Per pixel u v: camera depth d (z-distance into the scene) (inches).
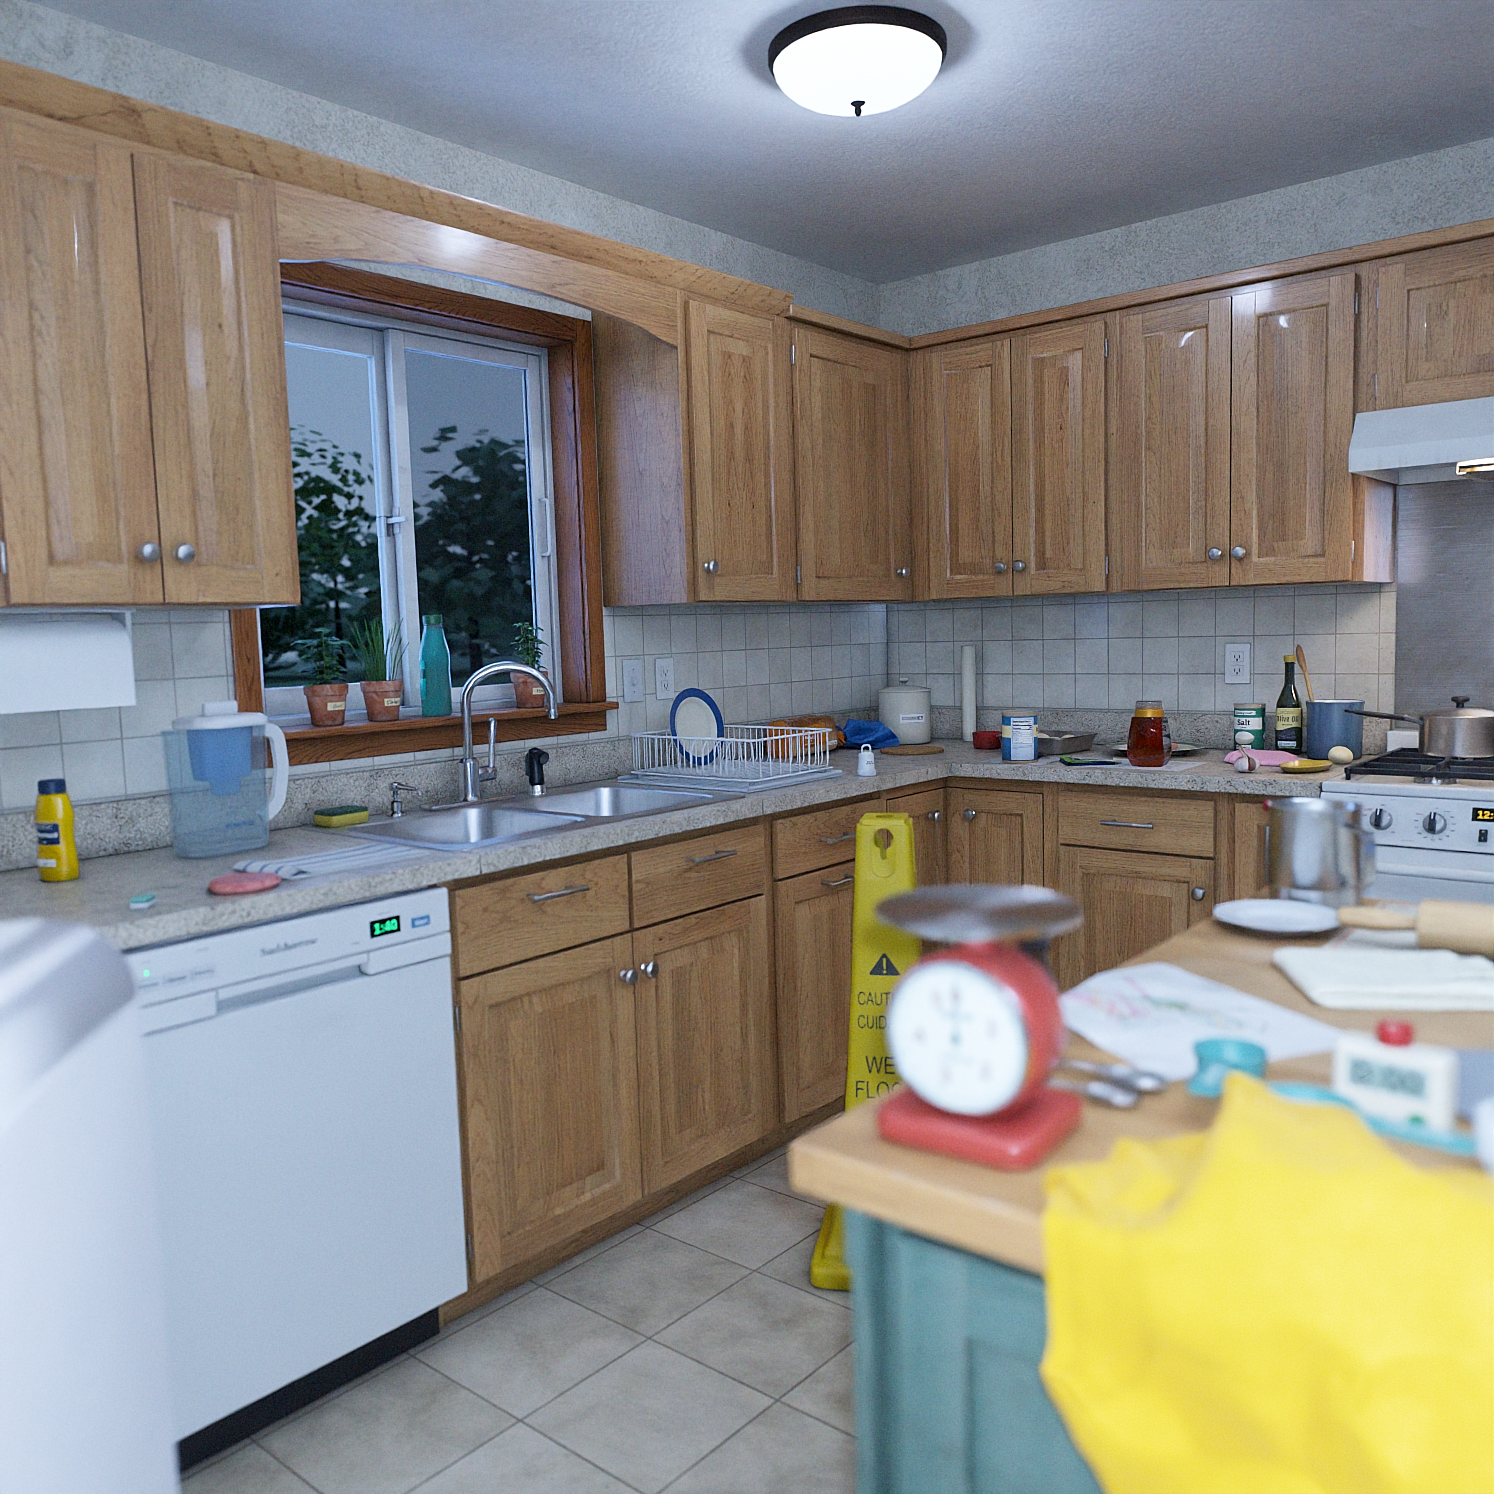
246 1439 80.86
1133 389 132.08
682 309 120.30
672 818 103.10
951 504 147.76
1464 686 125.57
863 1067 97.55
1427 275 113.57
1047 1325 33.47
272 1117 77.23
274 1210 77.58
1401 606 128.59
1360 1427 26.45
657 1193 110.65
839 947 123.94
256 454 87.20
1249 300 123.71
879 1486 38.34
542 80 101.52
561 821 104.86
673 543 122.86
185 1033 72.84
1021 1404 34.59
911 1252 36.16
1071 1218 31.66
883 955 96.86
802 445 134.03
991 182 128.33
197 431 84.20
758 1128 115.18
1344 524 119.99
